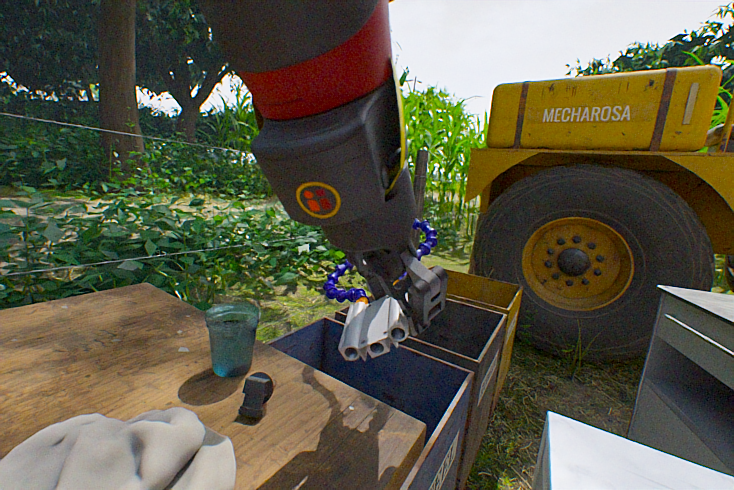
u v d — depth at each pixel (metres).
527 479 1.241
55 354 0.390
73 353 0.395
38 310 0.497
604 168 1.934
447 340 1.477
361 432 0.311
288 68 0.144
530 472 1.274
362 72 0.153
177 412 0.260
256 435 0.296
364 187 0.162
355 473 0.266
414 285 0.222
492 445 1.397
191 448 0.240
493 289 1.861
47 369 0.362
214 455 0.248
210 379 0.370
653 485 0.301
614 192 1.895
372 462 0.278
